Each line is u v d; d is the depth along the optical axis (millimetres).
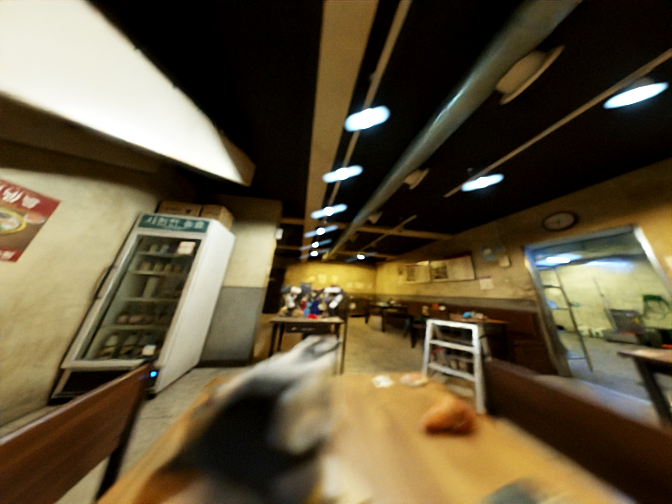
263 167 2022
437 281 4161
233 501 81
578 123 1368
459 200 2527
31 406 1158
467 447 348
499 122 1388
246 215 2561
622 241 3092
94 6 1181
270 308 6506
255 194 2609
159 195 1896
